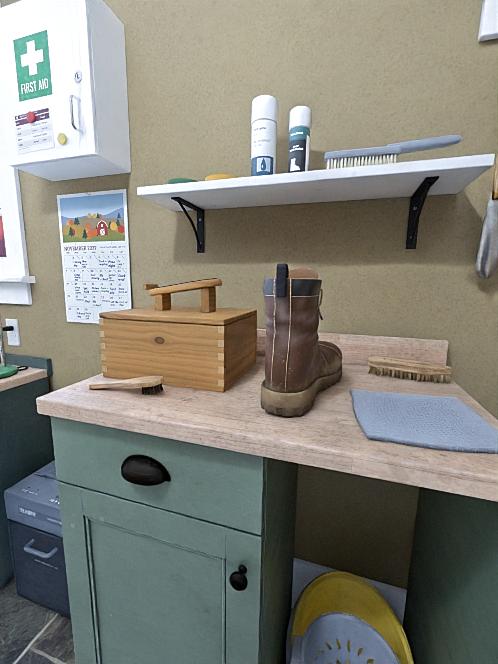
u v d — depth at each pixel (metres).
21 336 1.265
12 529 1.022
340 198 0.788
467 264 0.750
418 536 0.825
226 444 0.455
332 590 0.898
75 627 0.678
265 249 0.897
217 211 0.923
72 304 1.143
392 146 0.661
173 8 0.869
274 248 0.888
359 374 0.739
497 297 0.742
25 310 1.234
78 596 0.657
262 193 0.753
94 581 0.644
